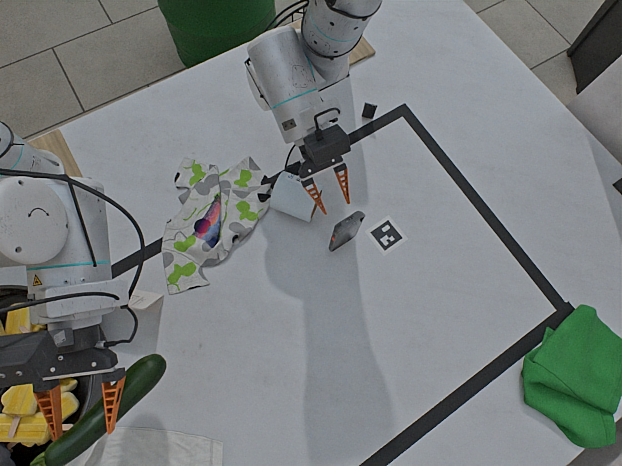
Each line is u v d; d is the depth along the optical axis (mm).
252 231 873
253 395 763
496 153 966
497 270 867
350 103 996
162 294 816
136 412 744
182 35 1782
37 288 456
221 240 850
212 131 952
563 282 864
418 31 1084
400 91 1015
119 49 2066
